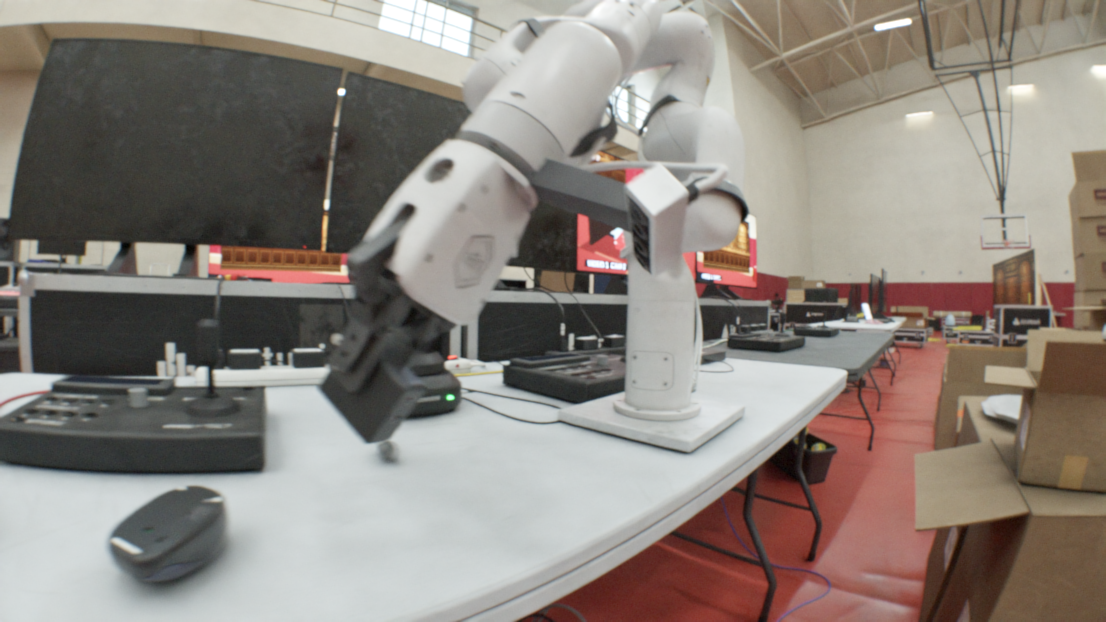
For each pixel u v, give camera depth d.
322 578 0.193
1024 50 7.922
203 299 0.701
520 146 0.260
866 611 0.791
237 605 0.147
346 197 1.110
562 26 0.280
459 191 0.236
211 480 0.278
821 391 0.722
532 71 0.268
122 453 0.231
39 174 0.503
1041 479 0.314
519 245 1.525
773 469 1.996
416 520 0.283
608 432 0.512
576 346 1.192
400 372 0.257
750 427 0.527
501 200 0.268
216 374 0.580
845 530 1.269
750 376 0.919
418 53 5.754
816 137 16.410
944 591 0.564
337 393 0.254
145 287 0.611
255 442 0.313
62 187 0.560
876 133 14.165
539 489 0.354
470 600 0.202
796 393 0.718
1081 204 1.335
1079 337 0.398
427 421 0.547
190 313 0.681
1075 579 0.169
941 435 1.772
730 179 0.481
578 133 0.292
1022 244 7.844
